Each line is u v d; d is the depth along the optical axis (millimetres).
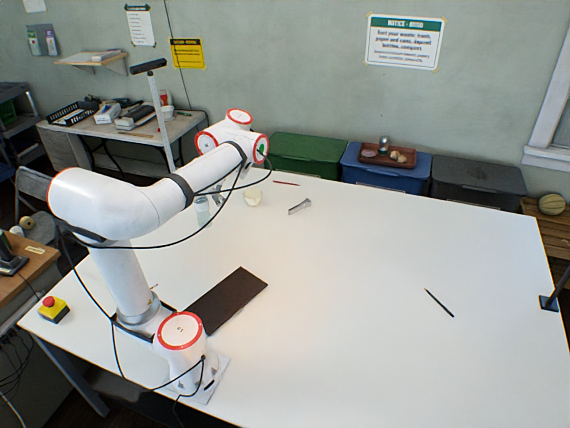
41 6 2719
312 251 1435
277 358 1067
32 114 3449
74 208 657
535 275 1291
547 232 1997
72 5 2618
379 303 1221
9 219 2940
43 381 1548
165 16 2422
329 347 1092
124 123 2488
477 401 934
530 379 972
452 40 1913
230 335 1134
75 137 3142
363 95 2281
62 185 677
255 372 1032
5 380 1356
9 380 1374
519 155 2138
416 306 1205
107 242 729
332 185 1810
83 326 1161
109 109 2684
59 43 2885
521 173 2023
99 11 2571
